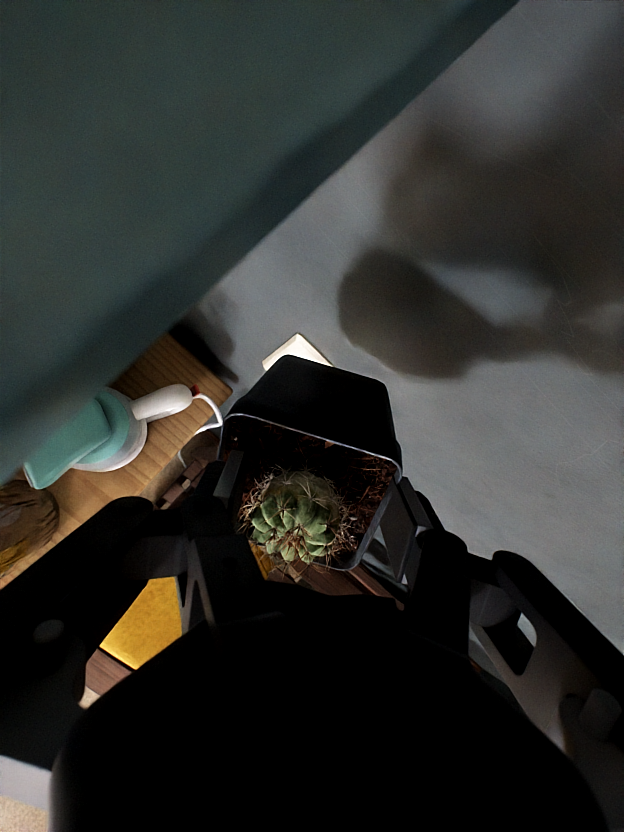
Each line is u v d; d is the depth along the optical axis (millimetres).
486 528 369
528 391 196
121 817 51
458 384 228
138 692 65
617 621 340
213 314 398
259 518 149
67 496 436
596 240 125
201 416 494
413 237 169
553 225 130
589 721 78
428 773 61
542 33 98
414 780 60
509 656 108
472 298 174
